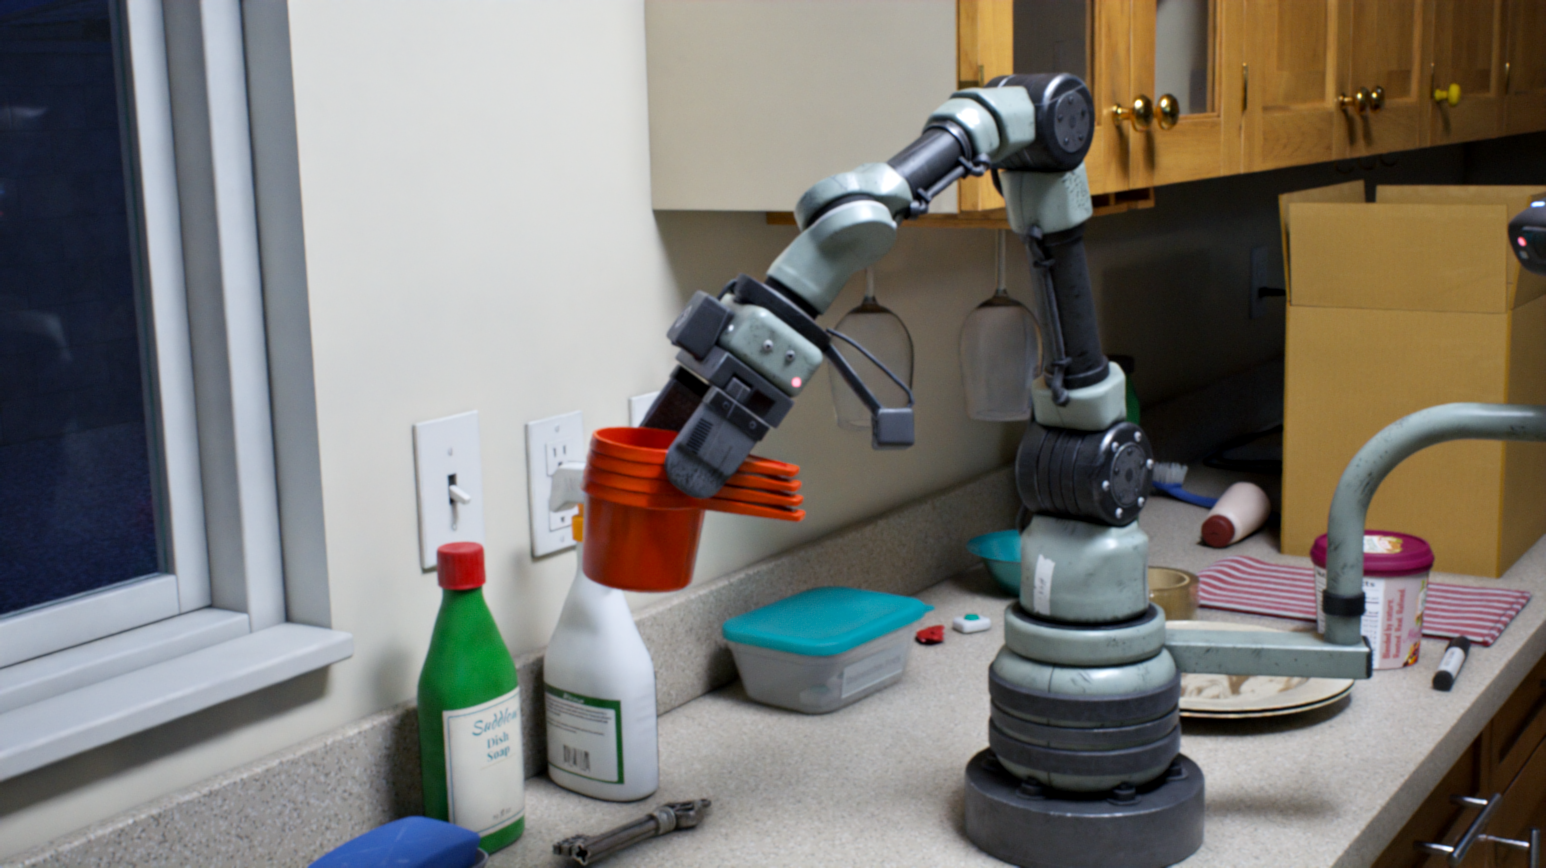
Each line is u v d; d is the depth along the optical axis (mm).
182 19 1313
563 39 1554
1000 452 2301
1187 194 2755
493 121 1491
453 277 1466
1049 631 1345
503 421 1528
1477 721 1712
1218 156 1935
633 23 1631
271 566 1392
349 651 1369
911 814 1461
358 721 1406
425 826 1350
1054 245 1296
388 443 1421
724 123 1615
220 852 1288
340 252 1365
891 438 1154
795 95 1571
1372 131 2388
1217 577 2099
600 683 1486
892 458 2075
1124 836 1331
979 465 2256
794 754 1601
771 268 1147
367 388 1398
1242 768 1541
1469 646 1821
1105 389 1325
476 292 1490
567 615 1510
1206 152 1905
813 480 1939
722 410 1099
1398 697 1707
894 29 1511
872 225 1129
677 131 1643
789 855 1389
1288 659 1377
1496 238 2032
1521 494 2165
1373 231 2101
